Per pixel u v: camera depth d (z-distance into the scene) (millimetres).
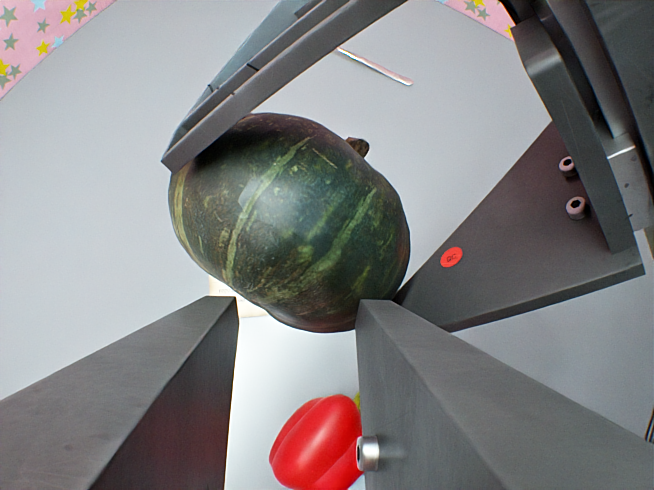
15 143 466
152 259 429
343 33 66
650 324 456
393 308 86
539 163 129
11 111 484
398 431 55
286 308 107
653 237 89
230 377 86
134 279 419
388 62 565
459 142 524
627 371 430
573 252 100
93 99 499
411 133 520
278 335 414
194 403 54
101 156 469
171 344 56
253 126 104
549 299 99
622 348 441
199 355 57
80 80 510
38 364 374
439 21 616
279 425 382
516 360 425
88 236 431
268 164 96
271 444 375
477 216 135
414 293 132
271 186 95
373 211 103
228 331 83
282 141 99
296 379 400
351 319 112
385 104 534
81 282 412
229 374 85
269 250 95
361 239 100
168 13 571
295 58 72
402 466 51
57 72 514
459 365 51
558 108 71
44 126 478
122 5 575
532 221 117
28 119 481
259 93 78
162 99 507
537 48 68
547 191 119
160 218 447
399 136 517
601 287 92
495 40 616
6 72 476
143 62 529
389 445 59
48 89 502
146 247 433
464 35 610
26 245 419
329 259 98
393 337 64
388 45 579
